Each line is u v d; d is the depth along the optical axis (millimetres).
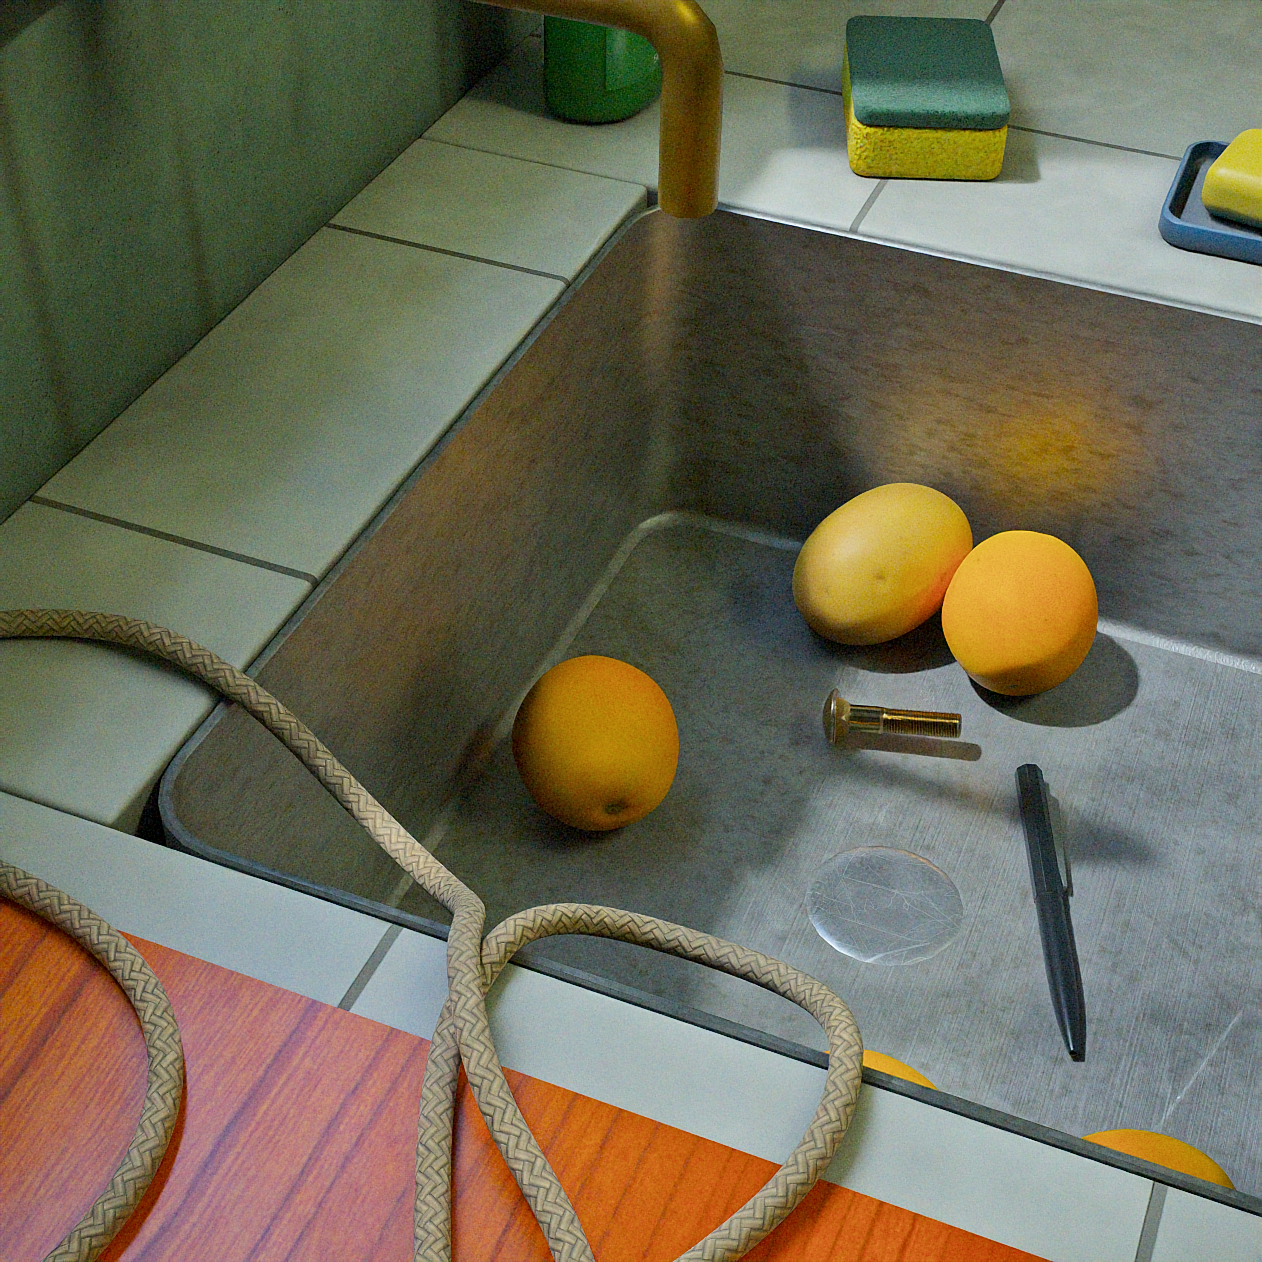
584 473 815
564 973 495
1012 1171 451
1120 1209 444
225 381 694
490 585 745
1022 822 757
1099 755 792
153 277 684
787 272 806
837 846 751
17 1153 449
